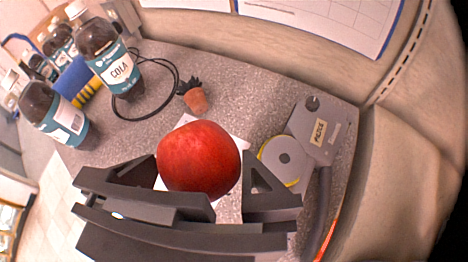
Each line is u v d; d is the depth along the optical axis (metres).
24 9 0.747
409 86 0.117
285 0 0.174
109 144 0.313
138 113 0.334
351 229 0.121
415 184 0.088
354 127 0.212
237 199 0.216
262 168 0.093
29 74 0.410
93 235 0.057
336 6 0.133
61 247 0.939
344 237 0.124
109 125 0.337
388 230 0.085
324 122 0.200
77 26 0.638
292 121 0.215
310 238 0.146
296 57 0.260
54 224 1.078
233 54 0.352
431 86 0.070
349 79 0.213
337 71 0.221
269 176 0.087
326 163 0.175
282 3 0.180
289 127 0.213
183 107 0.316
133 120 0.324
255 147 0.248
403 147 0.132
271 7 0.195
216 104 0.303
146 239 0.051
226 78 0.326
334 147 0.179
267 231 0.075
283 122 0.256
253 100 0.289
